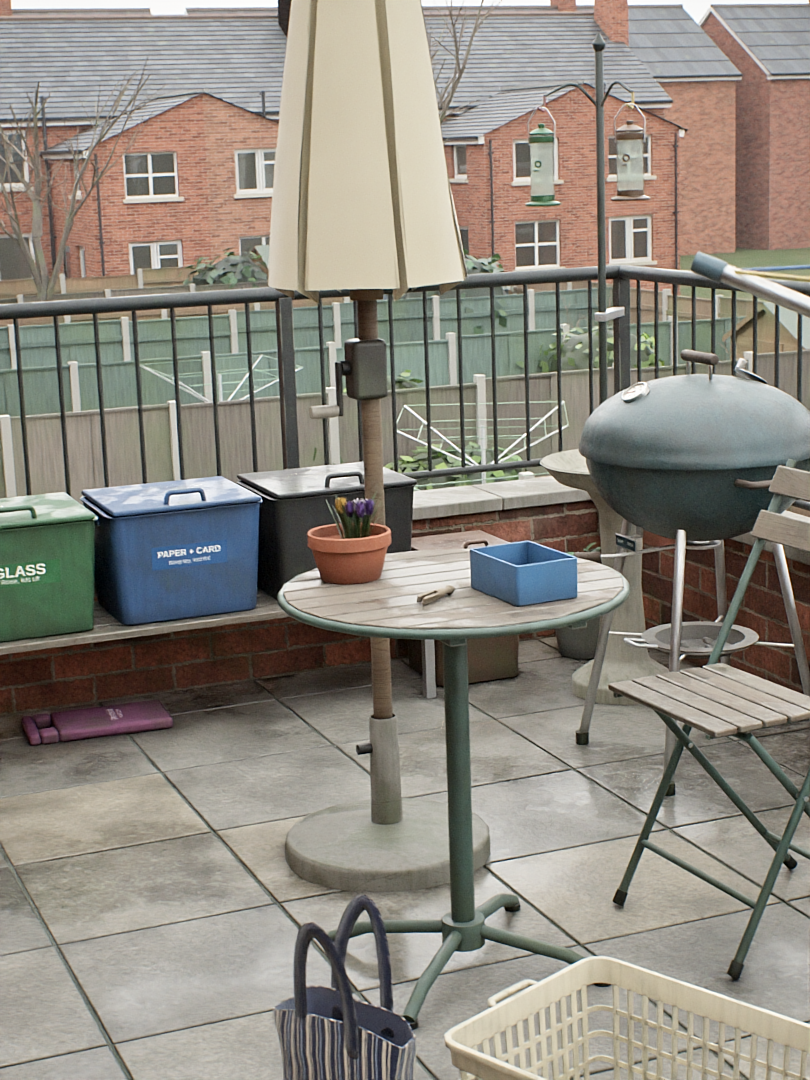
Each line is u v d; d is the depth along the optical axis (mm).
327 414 3772
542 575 3144
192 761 4661
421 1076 3050
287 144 3639
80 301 5066
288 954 3530
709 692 3492
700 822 4137
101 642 5171
